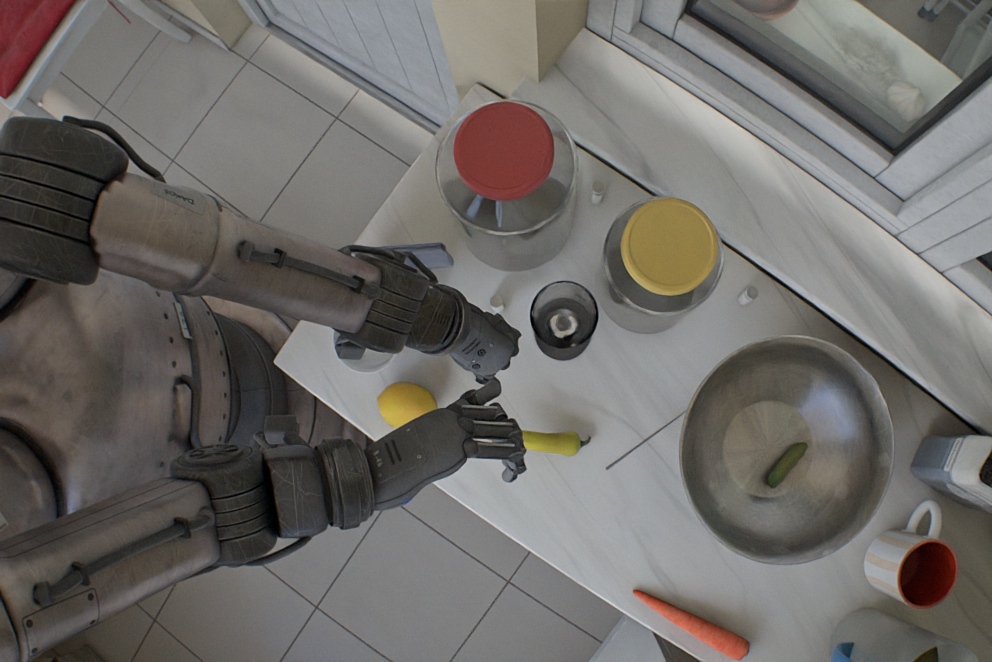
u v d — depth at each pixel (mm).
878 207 834
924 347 851
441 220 973
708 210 866
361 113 1881
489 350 761
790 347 889
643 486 939
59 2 1411
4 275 632
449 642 1742
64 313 667
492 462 941
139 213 420
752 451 943
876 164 806
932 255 842
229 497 467
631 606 922
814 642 917
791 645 917
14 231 365
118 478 714
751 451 943
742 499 929
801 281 858
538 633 1747
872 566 898
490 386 597
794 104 810
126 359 709
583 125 876
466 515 1776
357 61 1811
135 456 729
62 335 663
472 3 778
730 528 891
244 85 1890
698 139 875
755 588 925
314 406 1331
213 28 1773
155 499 421
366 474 519
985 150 625
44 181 371
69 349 663
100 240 407
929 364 849
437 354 716
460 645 1742
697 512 838
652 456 943
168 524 412
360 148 1871
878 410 867
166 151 1869
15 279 647
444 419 554
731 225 864
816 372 918
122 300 726
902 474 942
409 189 977
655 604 910
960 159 685
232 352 1206
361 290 574
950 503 937
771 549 870
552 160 734
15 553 326
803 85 793
